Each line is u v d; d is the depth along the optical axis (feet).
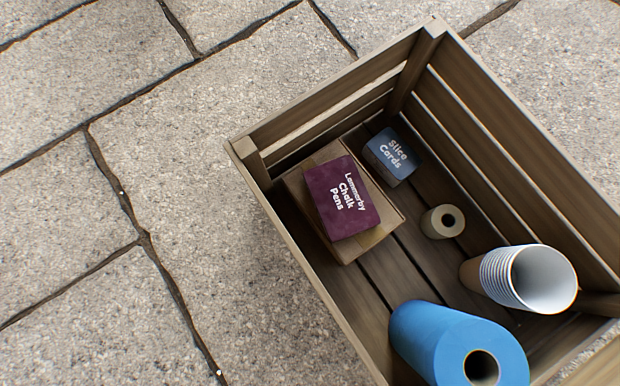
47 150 2.314
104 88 2.408
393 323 1.843
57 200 2.208
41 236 2.150
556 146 1.332
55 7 2.594
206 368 1.936
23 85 2.429
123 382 1.926
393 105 2.098
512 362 1.220
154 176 2.231
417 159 1.971
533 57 2.380
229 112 2.334
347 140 2.220
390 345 1.904
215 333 1.980
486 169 1.790
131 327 1.999
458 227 1.865
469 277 1.809
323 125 1.823
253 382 1.910
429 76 1.761
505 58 2.384
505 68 2.364
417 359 1.410
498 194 1.837
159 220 2.157
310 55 2.431
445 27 1.482
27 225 2.170
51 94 2.406
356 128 2.240
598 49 2.383
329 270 2.015
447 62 1.585
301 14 2.521
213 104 2.353
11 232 2.161
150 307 2.025
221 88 2.382
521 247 1.466
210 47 2.474
